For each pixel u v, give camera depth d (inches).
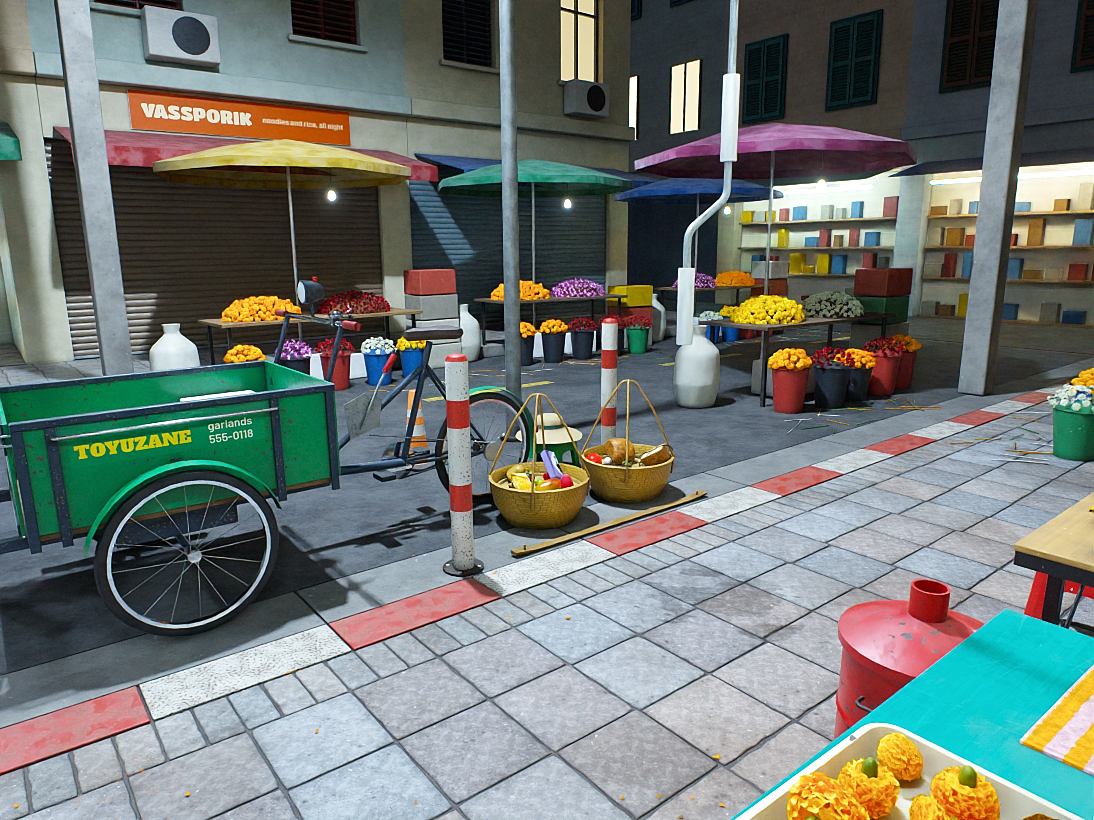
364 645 94.87
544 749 74.83
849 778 26.19
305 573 116.23
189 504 97.89
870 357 239.85
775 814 25.41
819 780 24.56
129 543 96.98
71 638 96.69
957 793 25.45
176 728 78.36
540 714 80.55
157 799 68.03
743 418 219.69
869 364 238.60
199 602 106.70
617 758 73.34
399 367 321.57
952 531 131.31
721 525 135.17
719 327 390.15
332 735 77.19
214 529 135.01
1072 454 173.11
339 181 332.40
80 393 114.46
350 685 86.24
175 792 68.93
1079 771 28.26
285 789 69.64
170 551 125.10
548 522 132.36
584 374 299.66
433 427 211.99
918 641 53.94
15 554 124.06
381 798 68.18
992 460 174.35
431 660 91.40
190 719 79.89
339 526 136.10
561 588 110.62
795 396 223.49
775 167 300.55
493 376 296.87
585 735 77.07
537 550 123.83
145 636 97.16
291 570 117.36
